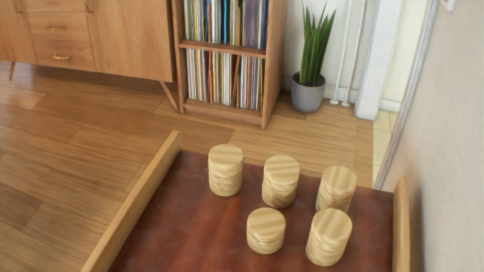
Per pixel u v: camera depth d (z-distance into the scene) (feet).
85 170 5.338
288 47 6.632
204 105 6.364
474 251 0.982
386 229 1.690
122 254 1.560
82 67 6.436
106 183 5.147
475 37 1.265
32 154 5.577
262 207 1.807
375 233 1.674
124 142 5.877
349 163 5.584
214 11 5.341
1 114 6.494
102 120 6.340
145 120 6.351
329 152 5.780
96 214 4.687
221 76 6.043
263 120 6.096
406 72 6.192
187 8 5.444
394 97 6.582
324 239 1.420
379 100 6.222
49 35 6.172
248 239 1.596
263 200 1.843
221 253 1.592
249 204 1.821
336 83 6.658
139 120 6.350
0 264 3.875
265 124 6.171
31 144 5.779
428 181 1.681
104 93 7.047
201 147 5.820
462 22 1.438
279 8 5.373
